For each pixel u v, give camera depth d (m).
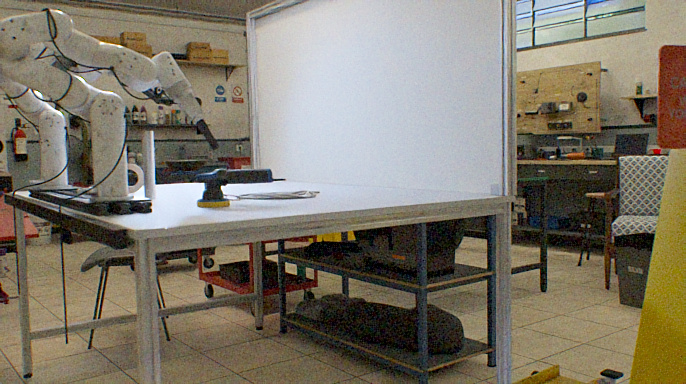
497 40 2.182
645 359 1.649
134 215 1.727
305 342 3.453
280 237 1.635
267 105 3.547
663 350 1.595
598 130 6.234
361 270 3.035
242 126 9.377
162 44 8.579
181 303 4.398
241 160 8.732
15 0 7.461
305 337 3.544
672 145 1.556
